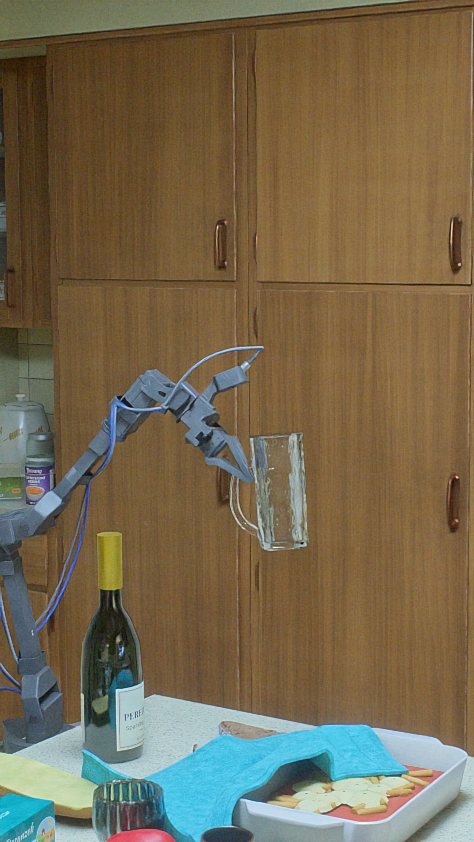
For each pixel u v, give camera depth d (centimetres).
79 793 195.5
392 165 342.9
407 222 342.3
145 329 385.2
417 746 205.8
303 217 356.8
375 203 346.2
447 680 348.9
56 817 196.1
